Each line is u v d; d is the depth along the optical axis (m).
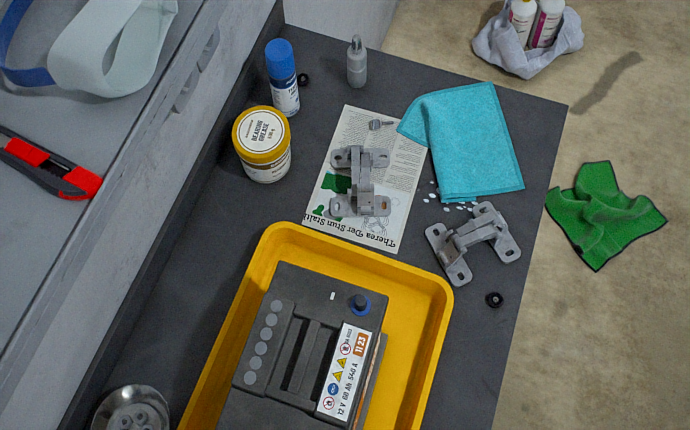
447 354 1.077
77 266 0.549
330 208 1.195
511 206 1.191
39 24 0.652
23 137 0.582
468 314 1.106
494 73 2.387
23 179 0.575
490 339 1.086
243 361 0.885
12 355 0.499
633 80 2.350
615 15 2.481
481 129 1.262
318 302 0.938
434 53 2.437
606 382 1.898
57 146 0.589
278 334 0.899
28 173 0.569
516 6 2.252
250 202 1.213
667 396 1.876
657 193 2.154
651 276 2.031
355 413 0.872
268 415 0.873
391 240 1.169
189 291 1.141
